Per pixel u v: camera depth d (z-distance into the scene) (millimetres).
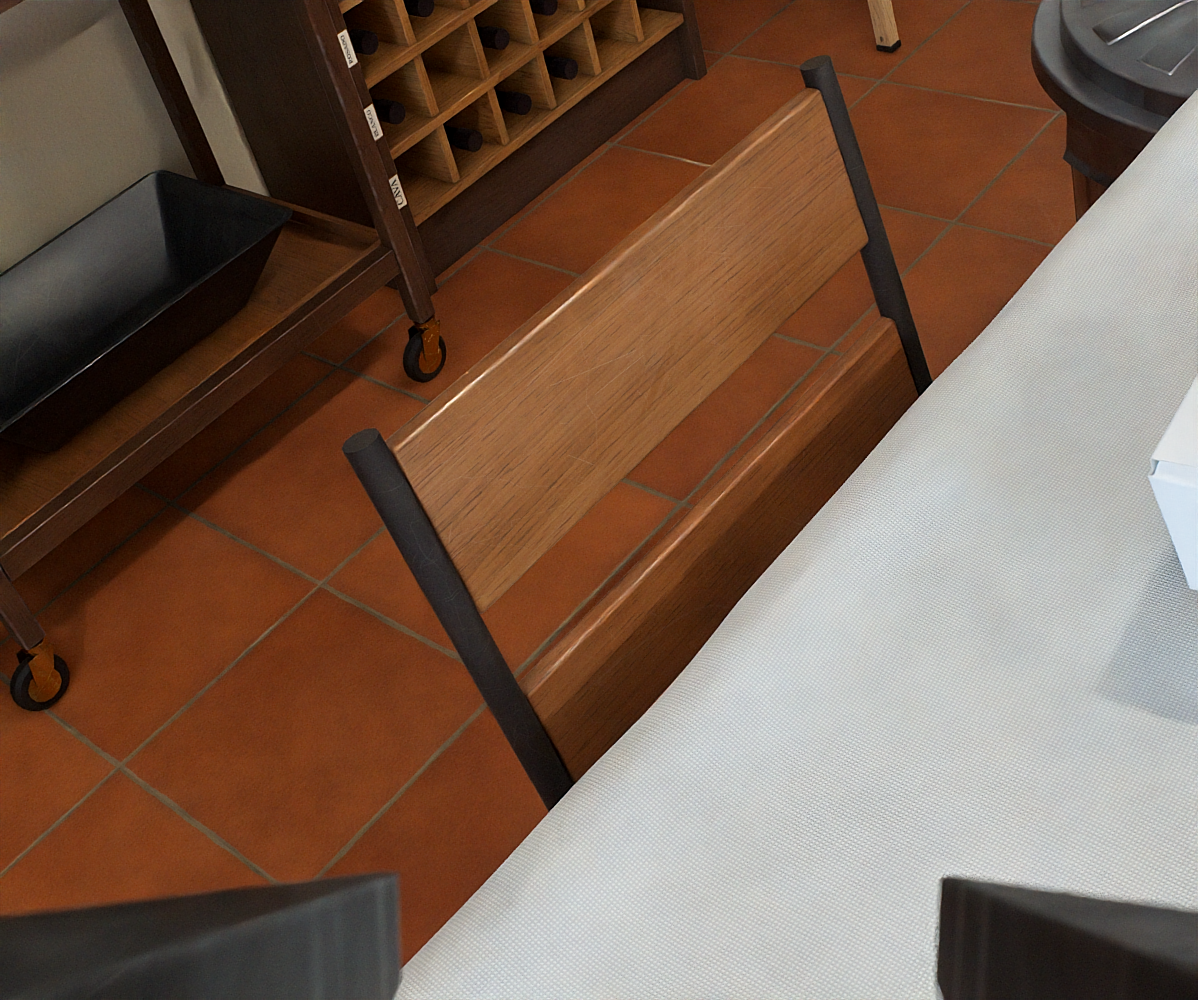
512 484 703
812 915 555
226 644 1860
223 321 2021
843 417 865
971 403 732
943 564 669
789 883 567
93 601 1978
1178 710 584
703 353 777
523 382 698
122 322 2090
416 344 2126
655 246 742
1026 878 546
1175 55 1274
